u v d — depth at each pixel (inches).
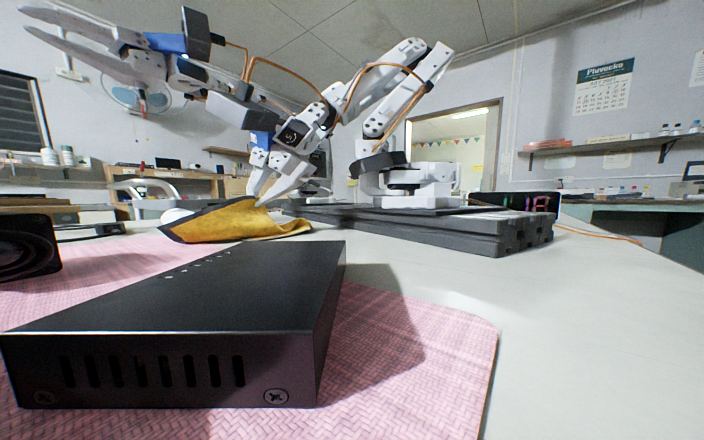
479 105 89.82
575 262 6.42
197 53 10.65
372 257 7.12
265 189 36.92
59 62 65.79
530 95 79.49
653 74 63.66
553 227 13.68
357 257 7.13
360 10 68.54
